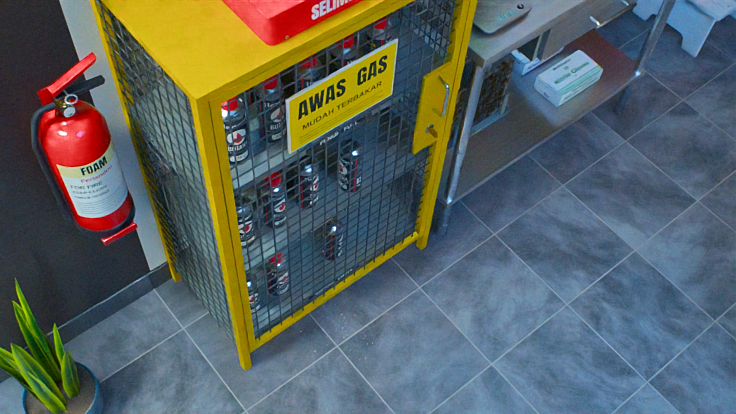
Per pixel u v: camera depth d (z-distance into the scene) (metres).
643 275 2.815
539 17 2.187
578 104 2.929
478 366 2.600
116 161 1.923
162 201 2.285
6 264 2.147
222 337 2.611
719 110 3.251
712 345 2.682
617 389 2.581
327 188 2.337
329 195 2.324
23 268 2.202
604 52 3.079
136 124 1.997
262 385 2.530
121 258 2.464
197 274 2.367
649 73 3.343
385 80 1.906
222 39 1.601
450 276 2.775
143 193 2.315
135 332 2.606
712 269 2.842
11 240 2.096
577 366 2.617
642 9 3.490
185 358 2.566
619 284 2.791
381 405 2.514
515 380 2.581
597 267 2.824
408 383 2.557
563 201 2.970
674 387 2.594
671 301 2.765
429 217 2.669
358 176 2.276
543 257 2.835
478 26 2.132
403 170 2.386
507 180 3.009
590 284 2.785
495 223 2.903
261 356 2.582
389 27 1.949
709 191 3.028
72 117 1.774
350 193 2.330
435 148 2.336
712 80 3.339
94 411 2.293
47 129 1.773
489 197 2.963
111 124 2.041
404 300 2.716
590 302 2.747
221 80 1.543
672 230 2.924
